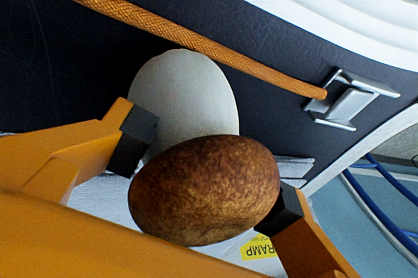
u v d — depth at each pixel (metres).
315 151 0.218
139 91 0.094
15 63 0.106
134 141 0.064
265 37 0.120
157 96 0.086
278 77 0.132
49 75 0.112
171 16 0.103
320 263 0.076
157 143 0.079
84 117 0.134
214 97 0.087
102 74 0.117
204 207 0.060
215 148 0.060
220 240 0.080
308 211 0.087
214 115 0.083
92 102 0.128
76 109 0.129
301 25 0.118
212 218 0.064
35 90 0.116
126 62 0.115
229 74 0.133
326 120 0.163
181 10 0.102
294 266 0.083
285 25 0.118
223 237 0.079
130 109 0.071
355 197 1.200
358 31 0.128
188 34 0.104
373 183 1.401
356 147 0.226
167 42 0.112
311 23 0.118
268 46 0.125
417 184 1.617
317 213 1.000
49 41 0.101
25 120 0.128
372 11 0.122
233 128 0.087
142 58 0.115
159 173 0.060
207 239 0.077
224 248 0.345
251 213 0.068
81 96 0.124
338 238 0.948
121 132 0.062
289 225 0.086
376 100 0.179
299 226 0.083
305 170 0.221
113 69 0.116
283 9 0.110
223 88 0.095
